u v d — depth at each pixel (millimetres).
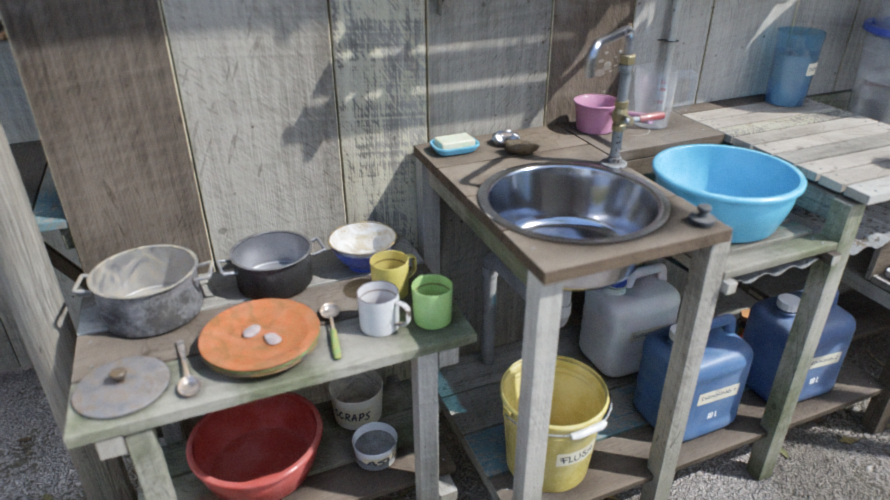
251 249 1596
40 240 1374
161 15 1333
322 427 1624
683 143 1701
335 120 1577
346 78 1540
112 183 1444
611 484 1630
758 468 1845
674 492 1825
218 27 1382
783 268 1459
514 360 2048
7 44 1422
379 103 1600
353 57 1523
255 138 1522
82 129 1372
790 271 2510
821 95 2155
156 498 1278
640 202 1453
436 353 1389
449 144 1592
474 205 1369
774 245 1459
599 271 1182
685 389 1499
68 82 1322
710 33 1895
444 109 1678
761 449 1819
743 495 1816
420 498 1604
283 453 1688
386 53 1550
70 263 1843
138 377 1250
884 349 2377
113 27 1309
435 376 1419
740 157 1634
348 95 1561
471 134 1743
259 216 1614
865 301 2331
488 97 1712
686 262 1464
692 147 1645
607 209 1538
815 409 1859
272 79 1475
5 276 1353
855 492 1824
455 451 1956
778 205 1400
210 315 1453
